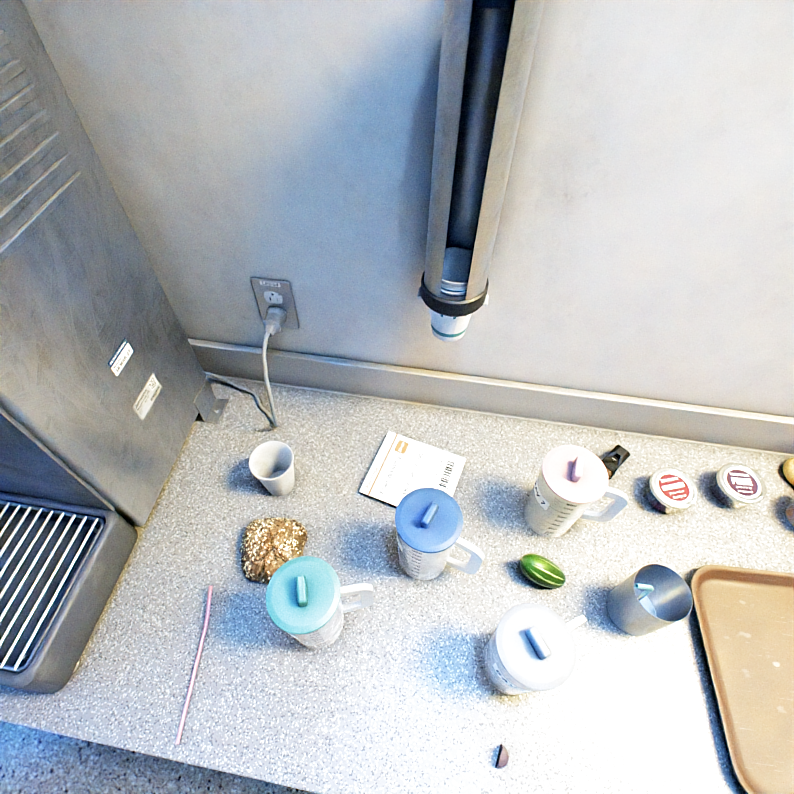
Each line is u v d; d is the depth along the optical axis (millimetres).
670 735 692
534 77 534
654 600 785
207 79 595
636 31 487
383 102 581
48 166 553
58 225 578
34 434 596
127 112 646
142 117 648
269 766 673
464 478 931
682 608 708
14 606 739
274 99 600
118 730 698
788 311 715
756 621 776
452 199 638
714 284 700
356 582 818
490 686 728
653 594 782
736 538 859
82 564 729
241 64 574
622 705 713
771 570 826
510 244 705
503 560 839
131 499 795
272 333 869
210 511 893
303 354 985
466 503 901
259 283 847
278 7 523
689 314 749
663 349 815
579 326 806
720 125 540
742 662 742
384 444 961
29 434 592
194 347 1010
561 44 506
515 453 962
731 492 861
